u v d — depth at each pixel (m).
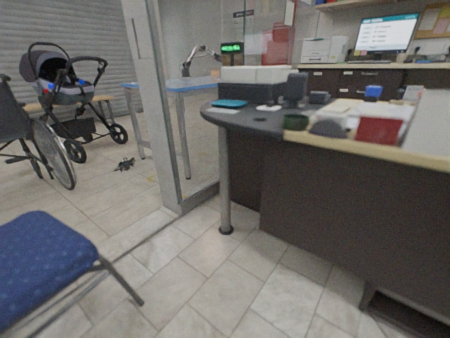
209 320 0.880
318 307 0.917
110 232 1.347
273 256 1.159
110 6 3.605
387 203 0.638
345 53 2.216
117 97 4.132
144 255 1.182
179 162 2.258
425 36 1.923
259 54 5.393
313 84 2.233
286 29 4.607
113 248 1.230
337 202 0.733
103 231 1.357
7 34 2.798
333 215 0.763
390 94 1.889
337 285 1.004
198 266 1.112
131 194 1.729
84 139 2.869
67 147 2.198
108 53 3.787
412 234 0.631
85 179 1.967
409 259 0.665
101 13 3.536
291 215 0.878
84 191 1.783
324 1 2.074
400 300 0.857
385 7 2.015
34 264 0.599
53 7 3.068
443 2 1.786
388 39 1.962
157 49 1.001
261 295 0.969
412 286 0.694
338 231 0.777
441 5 1.798
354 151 0.584
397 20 1.877
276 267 1.097
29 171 2.137
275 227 0.962
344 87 2.077
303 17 4.512
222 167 1.091
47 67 2.361
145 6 0.903
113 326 0.867
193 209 1.539
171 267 1.109
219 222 1.410
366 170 0.636
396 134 0.527
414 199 0.592
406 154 0.516
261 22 5.056
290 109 0.972
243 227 1.364
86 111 3.783
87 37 3.480
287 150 0.769
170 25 6.718
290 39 4.645
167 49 7.204
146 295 0.979
